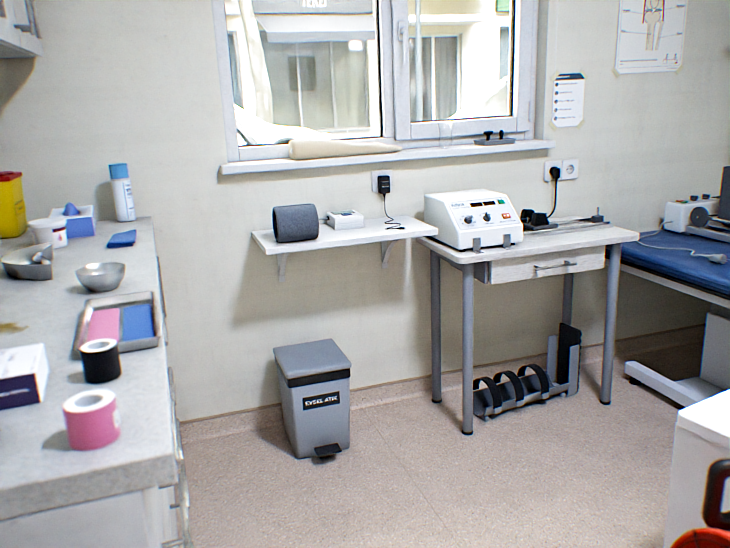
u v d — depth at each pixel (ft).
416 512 6.617
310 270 8.140
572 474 7.142
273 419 8.493
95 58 6.782
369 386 8.830
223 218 7.626
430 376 9.099
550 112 8.657
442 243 7.853
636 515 6.441
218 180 7.496
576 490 6.863
